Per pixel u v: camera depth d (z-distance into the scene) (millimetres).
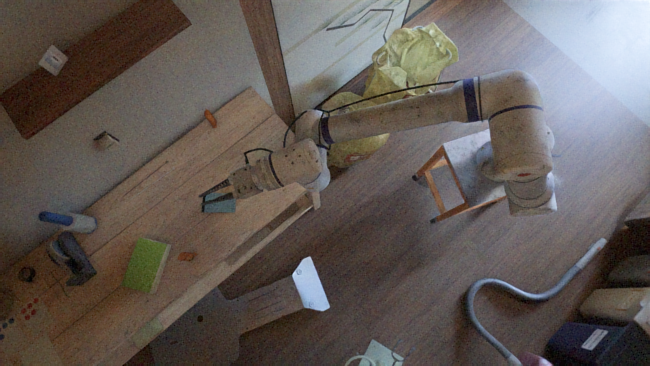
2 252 1187
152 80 1063
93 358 1179
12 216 1091
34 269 1259
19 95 753
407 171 2122
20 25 696
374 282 1959
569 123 2188
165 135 1322
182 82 1162
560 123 2189
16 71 760
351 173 2124
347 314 1918
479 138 1572
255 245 1819
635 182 2083
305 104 2082
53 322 1211
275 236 1830
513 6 2420
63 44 788
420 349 1866
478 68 2297
